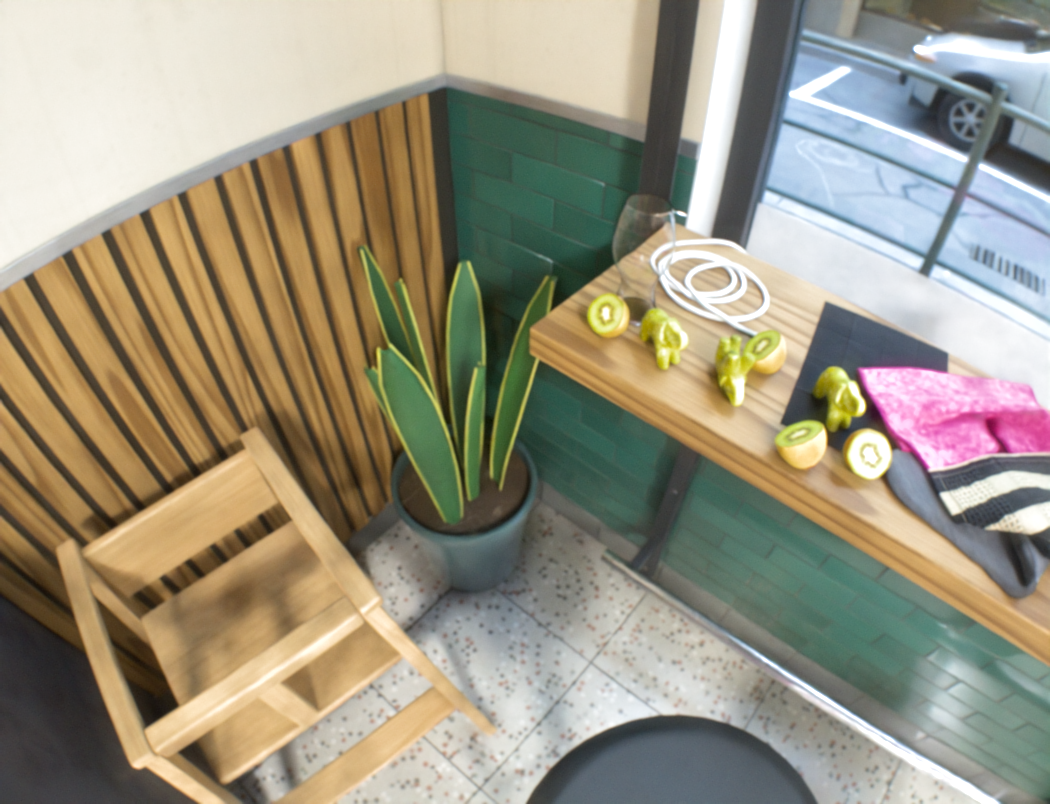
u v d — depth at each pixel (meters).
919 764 0.866
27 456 0.683
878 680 1.073
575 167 0.907
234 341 0.910
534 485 1.267
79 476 0.770
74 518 0.789
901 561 0.439
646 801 0.500
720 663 1.307
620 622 1.396
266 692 0.629
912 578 0.438
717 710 1.225
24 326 0.611
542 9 0.769
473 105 0.975
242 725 0.747
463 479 1.305
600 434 1.283
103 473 0.805
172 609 0.872
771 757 0.528
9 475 0.667
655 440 1.162
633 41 0.711
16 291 0.584
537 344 0.628
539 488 1.619
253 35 0.678
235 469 0.837
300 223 0.902
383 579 1.479
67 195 0.591
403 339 1.148
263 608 0.887
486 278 1.240
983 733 0.915
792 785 0.500
